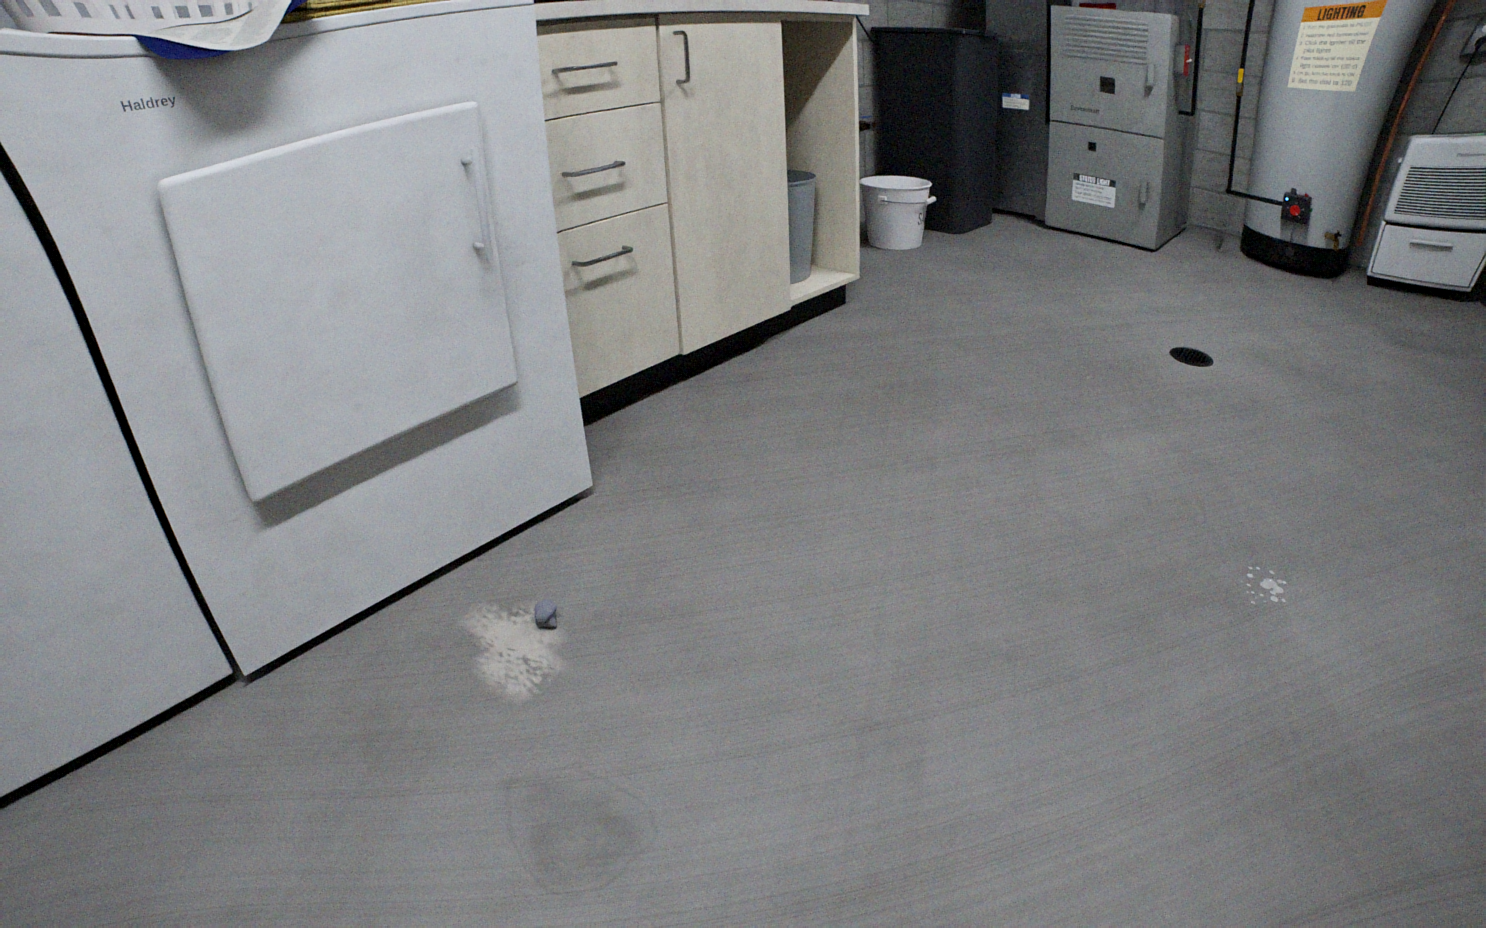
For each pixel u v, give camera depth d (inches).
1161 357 78.09
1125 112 108.95
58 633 32.03
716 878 31.25
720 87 65.26
